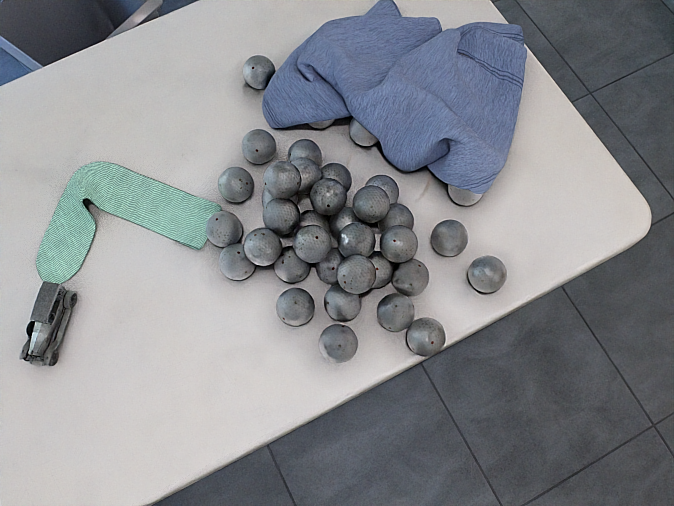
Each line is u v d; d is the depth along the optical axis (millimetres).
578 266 657
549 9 1699
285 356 630
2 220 693
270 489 1270
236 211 690
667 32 1663
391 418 1316
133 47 776
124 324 646
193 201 689
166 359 632
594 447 1283
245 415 610
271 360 629
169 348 636
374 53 734
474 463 1279
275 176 607
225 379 623
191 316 648
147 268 668
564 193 688
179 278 663
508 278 654
